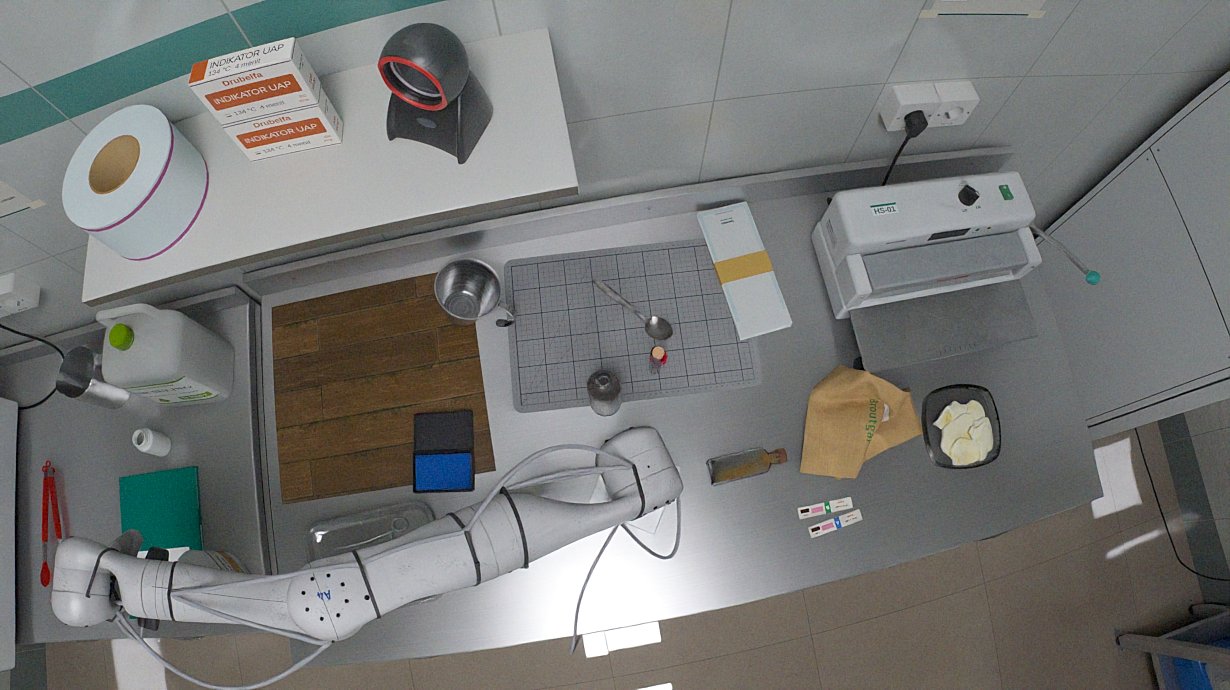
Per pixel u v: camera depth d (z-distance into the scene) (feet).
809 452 3.893
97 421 4.146
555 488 3.911
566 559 3.796
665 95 3.290
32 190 2.708
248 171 2.536
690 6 2.698
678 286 4.229
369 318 4.223
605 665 6.262
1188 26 3.041
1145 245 4.444
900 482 3.860
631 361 4.103
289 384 4.114
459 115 2.346
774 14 2.810
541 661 6.284
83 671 6.193
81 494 3.996
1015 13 2.887
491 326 4.194
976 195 3.593
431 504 3.898
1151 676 5.900
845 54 3.147
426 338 4.175
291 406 4.073
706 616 6.371
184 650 6.297
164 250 2.430
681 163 3.949
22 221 2.902
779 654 6.239
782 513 3.835
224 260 2.427
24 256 3.197
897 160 4.173
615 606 3.715
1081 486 3.797
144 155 2.207
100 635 3.716
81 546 2.068
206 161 2.563
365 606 2.276
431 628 3.696
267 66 2.026
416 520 3.870
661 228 4.351
